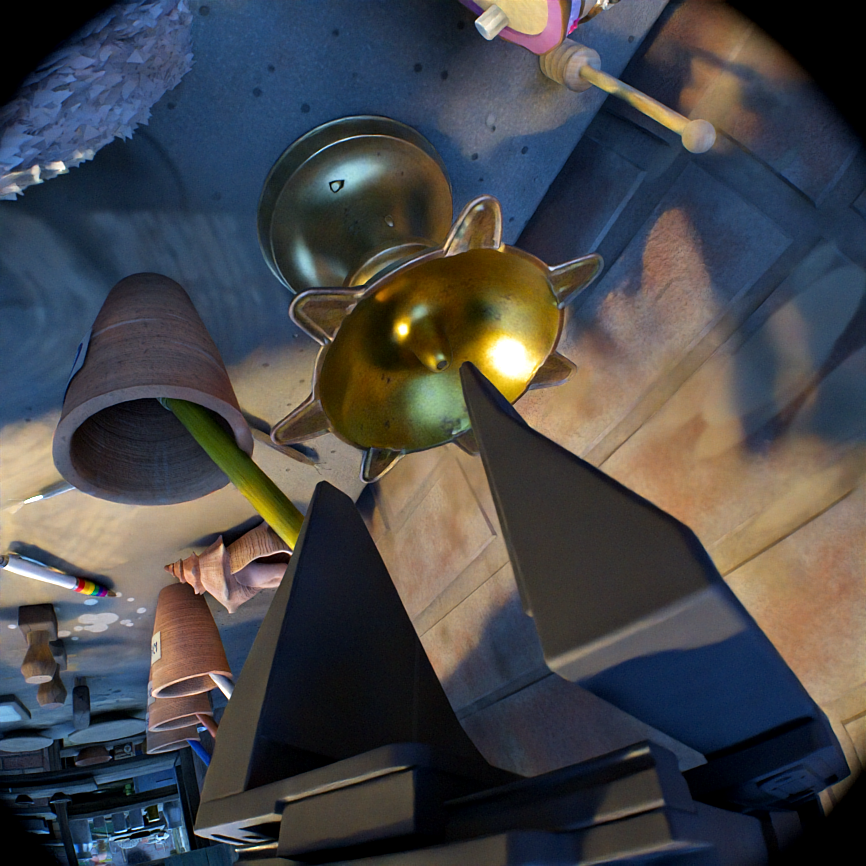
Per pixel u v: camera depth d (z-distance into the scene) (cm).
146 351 17.8
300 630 10.3
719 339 22.5
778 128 19.1
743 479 21.4
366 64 19.3
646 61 24.5
